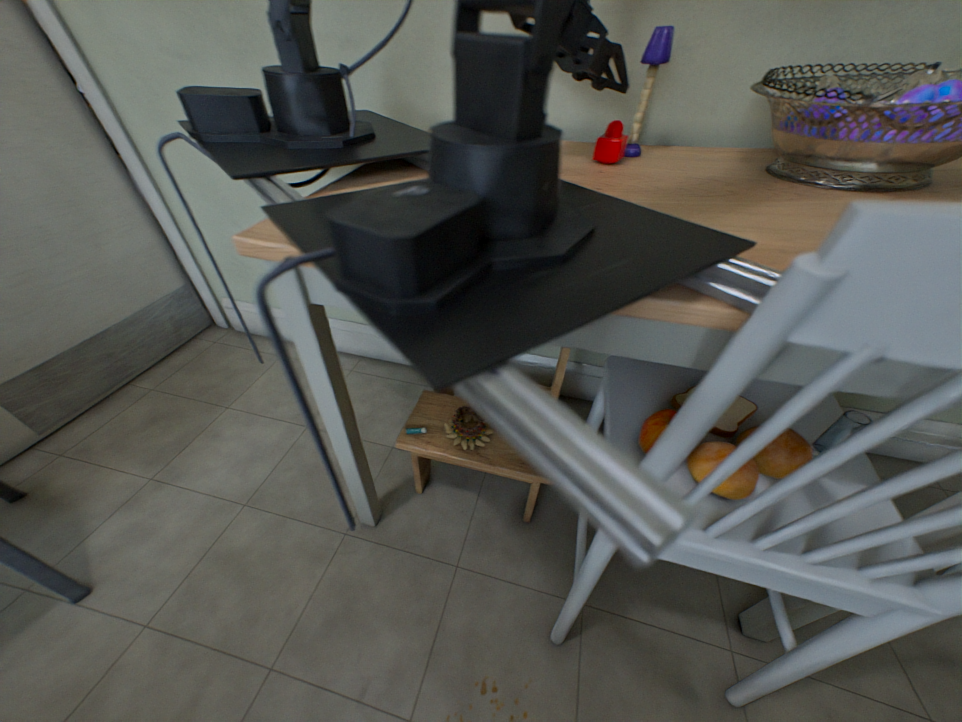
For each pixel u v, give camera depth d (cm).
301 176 112.3
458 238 30.8
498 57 31.0
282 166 56.4
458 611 86.9
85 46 107.3
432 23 82.8
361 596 89.0
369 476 89.9
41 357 116.3
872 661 82.5
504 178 33.3
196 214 131.8
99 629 84.8
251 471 113.3
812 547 50.7
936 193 57.6
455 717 74.0
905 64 65.6
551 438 21.5
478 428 87.6
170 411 130.1
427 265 28.8
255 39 94.0
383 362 150.2
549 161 34.3
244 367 146.9
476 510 104.9
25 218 108.6
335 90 64.7
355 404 133.6
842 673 80.8
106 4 99.5
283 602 88.1
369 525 101.5
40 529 100.8
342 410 71.1
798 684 79.1
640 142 85.8
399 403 134.2
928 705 78.3
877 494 35.6
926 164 56.5
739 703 74.8
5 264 106.7
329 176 109.9
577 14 60.5
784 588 53.1
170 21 97.2
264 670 79.1
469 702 75.5
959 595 44.0
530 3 28.3
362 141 67.8
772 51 73.4
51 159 111.5
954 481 113.9
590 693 76.8
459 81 35.1
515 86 30.8
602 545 56.5
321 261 35.4
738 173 68.2
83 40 106.5
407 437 91.5
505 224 35.9
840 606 52.3
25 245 109.4
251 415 129.3
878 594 47.1
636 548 18.9
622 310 40.2
